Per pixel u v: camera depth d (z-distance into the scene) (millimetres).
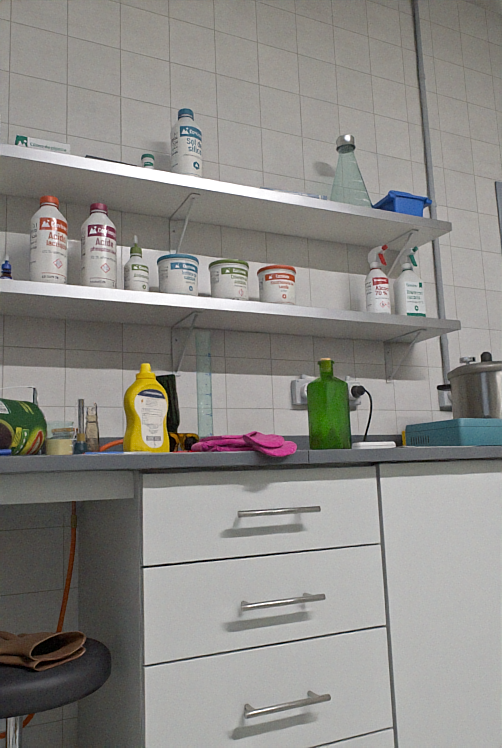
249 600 1176
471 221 2404
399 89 2350
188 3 2013
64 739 1533
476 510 1442
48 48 1789
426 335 2067
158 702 1077
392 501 1347
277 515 1227
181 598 1122
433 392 2195
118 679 1218
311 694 1183
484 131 2514
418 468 1390
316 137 2149
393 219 1945
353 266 2131
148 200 1737
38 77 1763
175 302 1593
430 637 1335
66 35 1818
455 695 1339
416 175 2320
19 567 1549
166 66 1943
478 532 1434
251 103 2056
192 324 1685
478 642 1386
